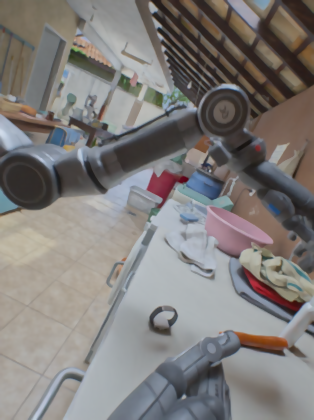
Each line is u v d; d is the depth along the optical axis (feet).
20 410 3.147
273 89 10.025
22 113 7.988
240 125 1.113
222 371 0.716
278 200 1.137
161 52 17.681
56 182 1.309
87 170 1.288
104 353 1.093
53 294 5.116
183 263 2.307
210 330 1.578
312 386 1.528
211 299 1.937
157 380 0.571
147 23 13.164
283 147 6.123
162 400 0.530
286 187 1.141
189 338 1.424
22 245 6.083
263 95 10.418
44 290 5.114
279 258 2.341
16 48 14.447
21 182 1.294
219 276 2.406
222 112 1.099
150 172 26.005
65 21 17.048
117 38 18.833
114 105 32.765
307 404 1.369
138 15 12.076
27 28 14.497
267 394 1.304
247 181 1.207
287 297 2.191
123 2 12.454
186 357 0.647
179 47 14.954
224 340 0.705
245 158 1.163
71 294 5.340
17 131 1.398
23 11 13.741
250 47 8.569
